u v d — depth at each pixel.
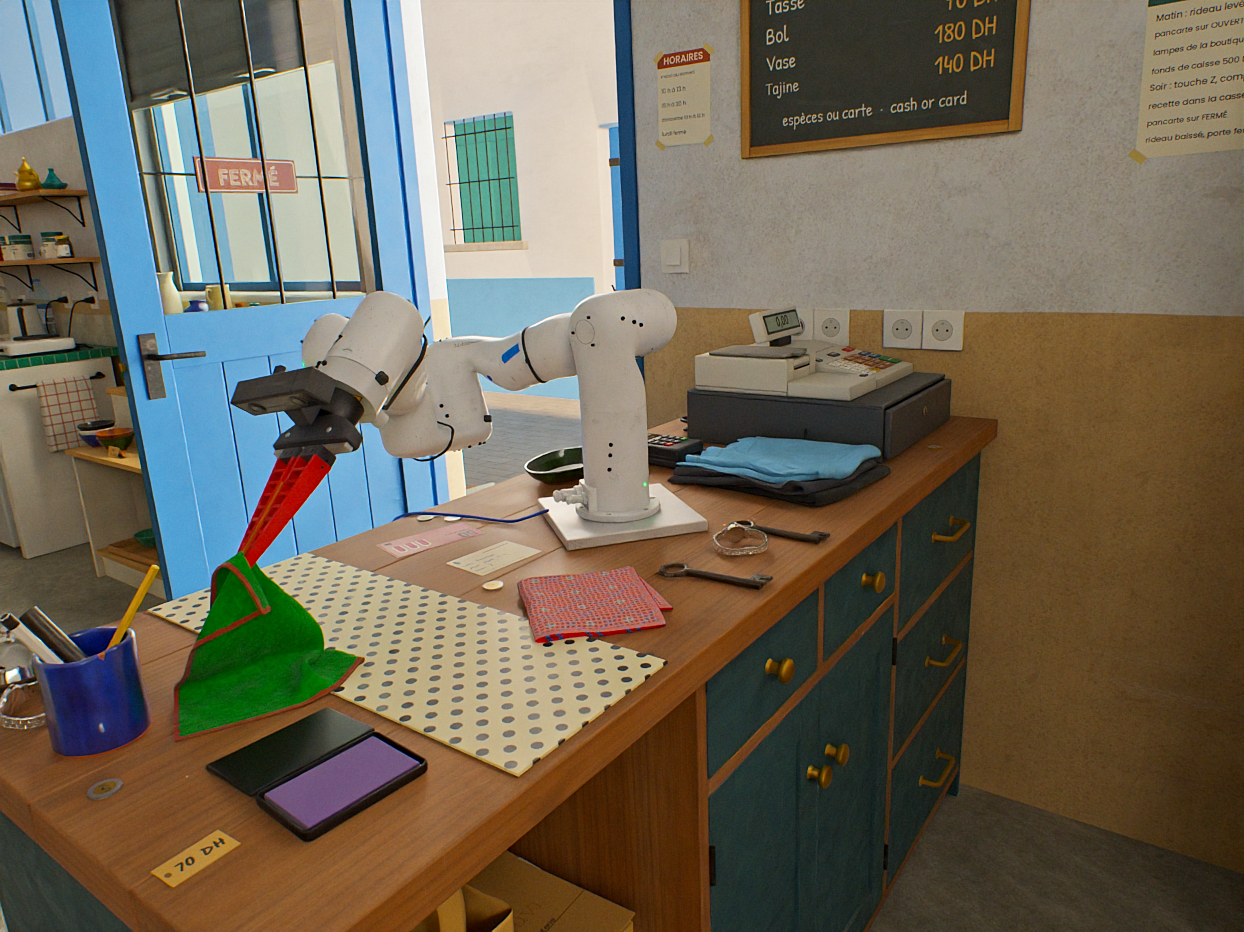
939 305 1.832
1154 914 1.648
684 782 0.959
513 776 0.675
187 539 2.345
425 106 2.883
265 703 0.796
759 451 1.536
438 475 3.047
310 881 0.573
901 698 1.548
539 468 1.511
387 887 0.564
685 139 2.094
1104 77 1.567
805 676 1.163
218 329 2.338
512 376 1.289
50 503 3.960
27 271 4.560
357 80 2.574
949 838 1.876
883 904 1.703
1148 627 1.737
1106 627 1.784
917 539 1.512
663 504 1.280
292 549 2.608
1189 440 1.620
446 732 0.734
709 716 0.949
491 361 1.302
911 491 1.367
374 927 0.551
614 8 2.126
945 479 1.521
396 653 0.881
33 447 3.877
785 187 1.974
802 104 1.896
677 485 1.431
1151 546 1.699
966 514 1.774
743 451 1.548
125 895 0.580
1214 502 1.619
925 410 1.612
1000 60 1.650
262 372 2.461
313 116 2.472
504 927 0.794
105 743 0.728
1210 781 1.735
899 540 1.429
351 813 0.632
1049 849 1.830
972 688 1.987
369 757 0.693
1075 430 1.732
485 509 1.351
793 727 1.151
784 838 1.189
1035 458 1.789
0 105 4.587
